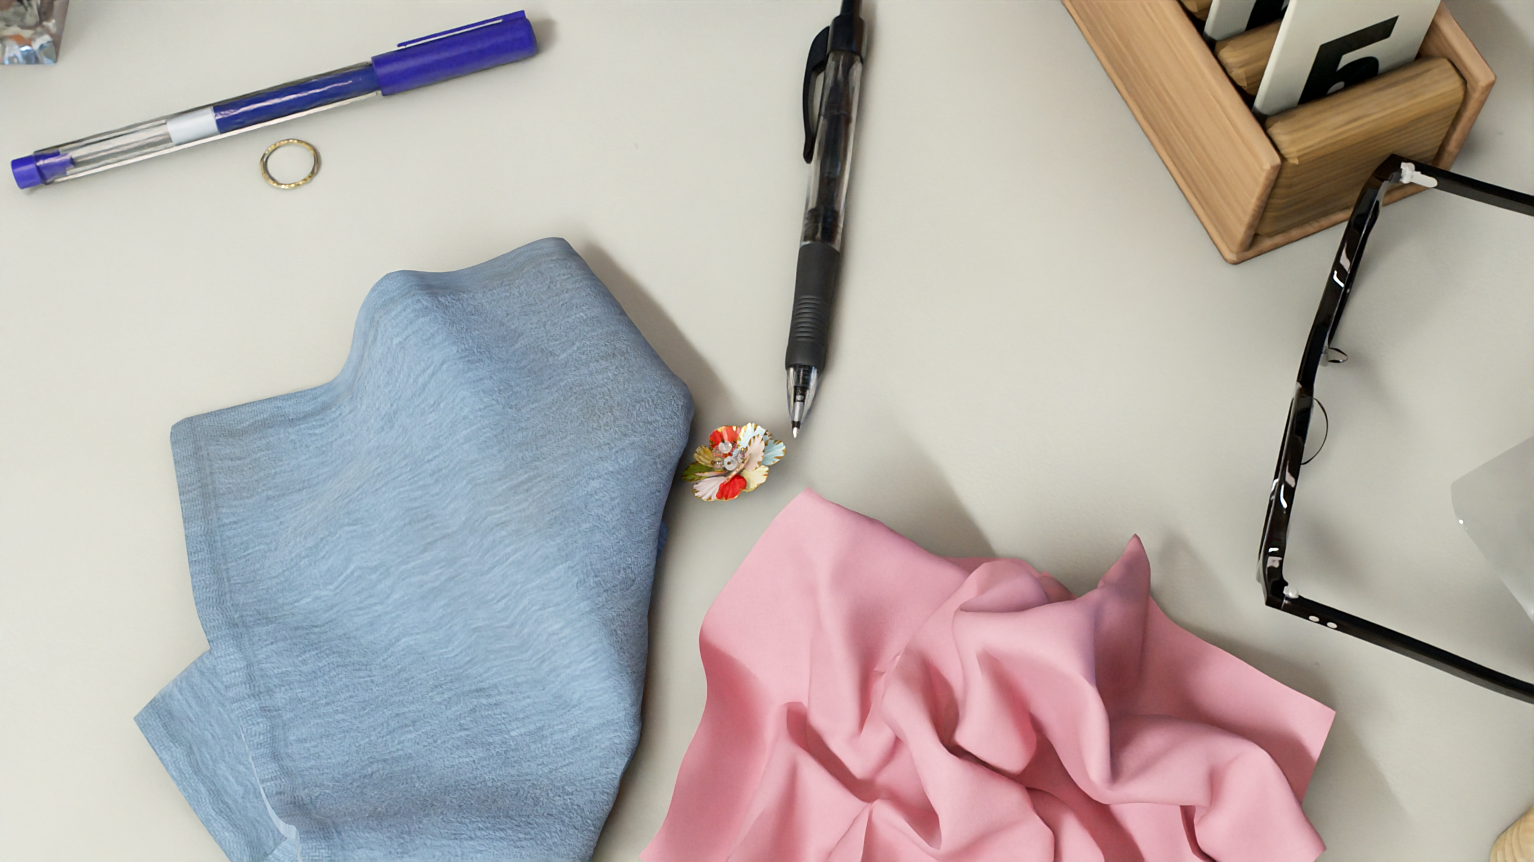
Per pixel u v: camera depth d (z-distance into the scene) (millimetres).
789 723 511
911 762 516
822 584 500
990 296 578
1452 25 559
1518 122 606
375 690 514
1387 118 548
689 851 495
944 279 581
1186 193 589
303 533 530
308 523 531
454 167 595
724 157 598
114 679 526
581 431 522
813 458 556
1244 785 480
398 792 491
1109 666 499
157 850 507
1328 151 546
